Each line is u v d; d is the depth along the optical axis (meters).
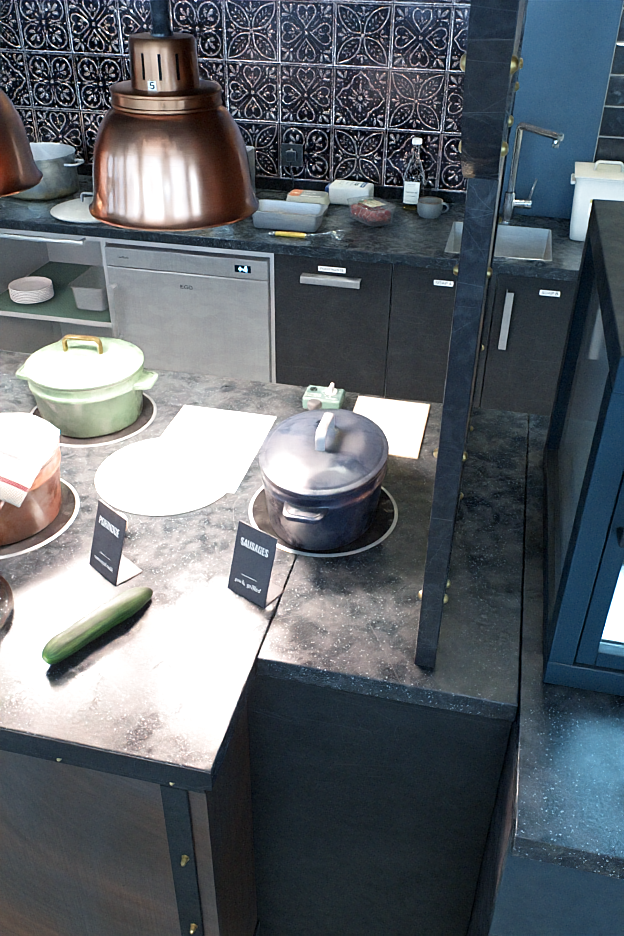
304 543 1.400
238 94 3.198
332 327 2.938
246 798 1.386
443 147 3.133
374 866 1.461
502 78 0.581
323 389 1.838
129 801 1.163
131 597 1.257
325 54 3.052
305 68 3.094
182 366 3.169
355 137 3.183
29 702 1.130
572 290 2.677
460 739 1.235
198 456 1.615
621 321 0.968
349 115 3.148
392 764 1.301
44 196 3.177
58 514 1.486
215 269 2.922
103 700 1.135
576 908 1.056
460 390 0.947
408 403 1.842
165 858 1.223
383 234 2.895
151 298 3.042
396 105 3.089
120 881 1.289
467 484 1.587
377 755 1.298
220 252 2.905
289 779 1.382
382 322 2.885
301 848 1.482
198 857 1.201
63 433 1.704
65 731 1.091
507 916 1.099
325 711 1.270
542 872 1.032
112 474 1.582
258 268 2.884
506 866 1.042
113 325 3.069
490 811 1.309
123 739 1.081
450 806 1.324
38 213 3.043
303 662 1.199
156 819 1.172
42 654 1.170
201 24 3.093
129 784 1.140
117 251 2.971
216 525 1.468
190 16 3.087
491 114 0.610
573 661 1.140
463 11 2.881
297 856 1.498
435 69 2.994
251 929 1.593
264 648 1.221
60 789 1.187
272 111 3.203
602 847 0.964
